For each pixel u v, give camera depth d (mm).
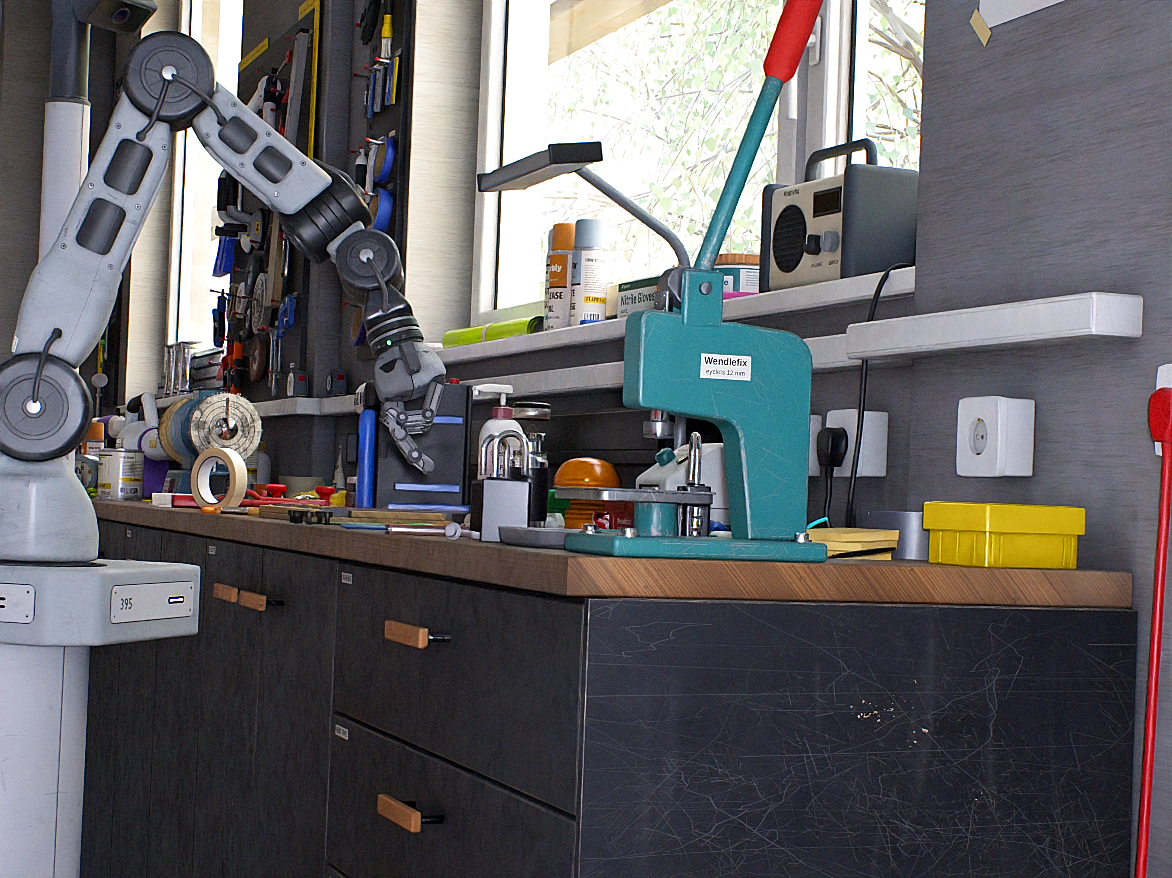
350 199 2384
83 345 2321
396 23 4920
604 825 1843
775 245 2993
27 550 2278
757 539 1972
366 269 2362
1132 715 2032
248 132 2379
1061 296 2092
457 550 2148
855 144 2889
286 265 5425
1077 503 2142
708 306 1951
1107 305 2041
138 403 5665
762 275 3012
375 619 2491
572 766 1859
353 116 5263
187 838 3535
